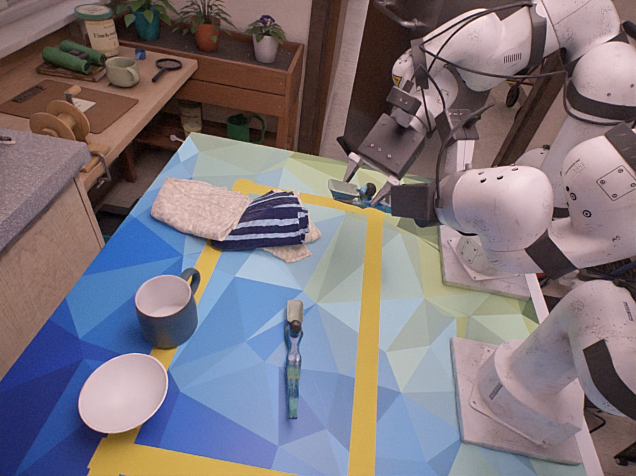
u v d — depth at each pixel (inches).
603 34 21.70
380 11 72.88
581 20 21.23
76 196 34.36
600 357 16.85
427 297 32.40
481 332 30.65
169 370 25.22
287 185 40.42
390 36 71.16
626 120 20.63
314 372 26.44
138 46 62.81
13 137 31.08
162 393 22.72
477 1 59.26
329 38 76.66
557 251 15.93
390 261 34.74
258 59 67.16
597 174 14.30
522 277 34.70
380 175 43.98
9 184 27.36
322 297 30.94
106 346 25.78
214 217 32.99
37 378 23.81
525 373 23.13
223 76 64.58
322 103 86.03
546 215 15.93
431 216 19.46
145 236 32.93
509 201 15.55
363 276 33.06
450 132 17.06
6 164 28.76
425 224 20.90
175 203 34.23
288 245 32.39
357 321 29.80
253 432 23.28
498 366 24.60
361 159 27.04
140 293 25.04
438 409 25.81
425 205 19.47
